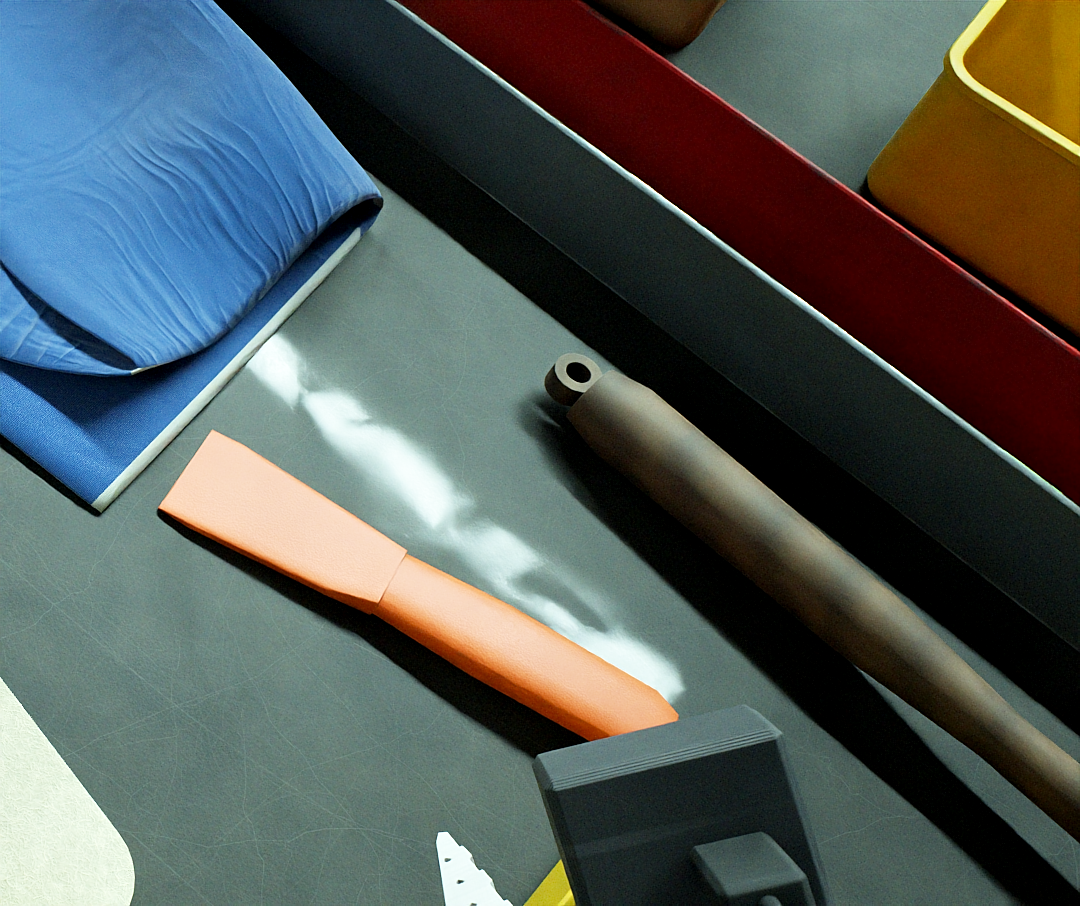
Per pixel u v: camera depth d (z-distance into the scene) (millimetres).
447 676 443
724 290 499
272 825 411
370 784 421
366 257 527
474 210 546
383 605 441
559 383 487
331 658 441
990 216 541
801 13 633
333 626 447
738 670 457
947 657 434
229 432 479
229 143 501
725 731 219
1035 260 539
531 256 538
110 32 541
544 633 437
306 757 423
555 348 516
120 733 420
